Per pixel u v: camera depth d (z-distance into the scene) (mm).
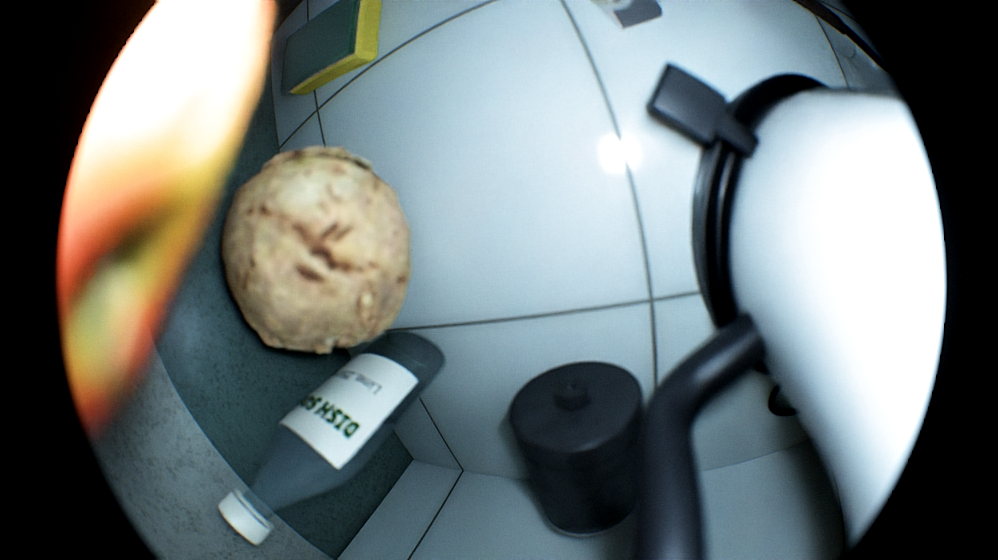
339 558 168
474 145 159
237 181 178
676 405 88
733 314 121
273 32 173
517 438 139
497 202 167
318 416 134
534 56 128
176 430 91
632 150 132
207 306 148
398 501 255
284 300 106
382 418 153
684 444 72
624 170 137
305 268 104
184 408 106
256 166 196
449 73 145
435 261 196
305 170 109
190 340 128
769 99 78
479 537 199
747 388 150
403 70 152
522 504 229
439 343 222
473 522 217
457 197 174
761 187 73
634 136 129
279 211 98
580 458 120
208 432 120
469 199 172
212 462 111
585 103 130
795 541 55
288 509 157
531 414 150
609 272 160
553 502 143
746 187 84
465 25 129
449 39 136
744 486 144
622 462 126
